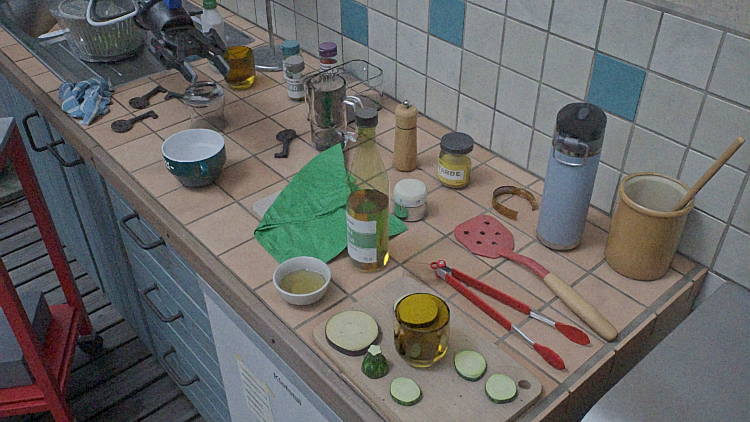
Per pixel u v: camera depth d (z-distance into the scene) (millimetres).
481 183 1370
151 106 1622
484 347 1015
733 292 963
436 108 1537
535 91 1300
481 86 1403
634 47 1106
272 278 1157
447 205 1314
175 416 2005
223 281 1156
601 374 1031
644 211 1066
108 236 1878
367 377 972
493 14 1300
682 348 884
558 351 1030
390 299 1093
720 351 880
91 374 2126
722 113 1040
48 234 1882
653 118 1133
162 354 1812
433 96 1528
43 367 1711
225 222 1276
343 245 1206
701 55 1027
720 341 893
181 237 1242
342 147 1461
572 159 1086
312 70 1762
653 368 859
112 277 2070
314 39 1794
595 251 1208
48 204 2405
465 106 1463
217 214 1295
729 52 994
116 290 2106
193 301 1503
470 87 1428
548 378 991
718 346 886
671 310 1132
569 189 1120
